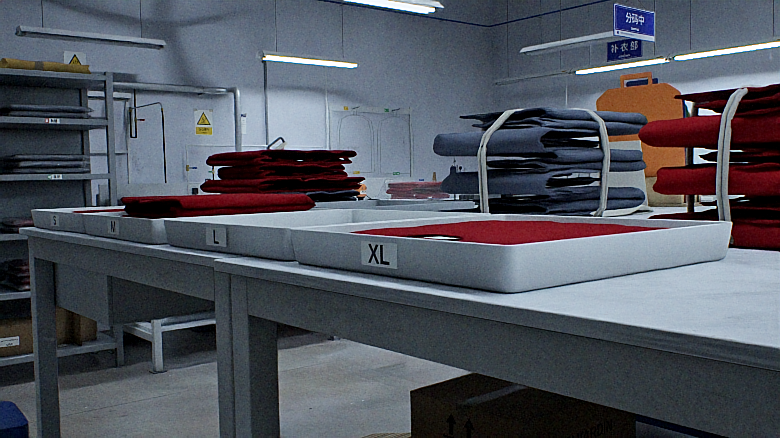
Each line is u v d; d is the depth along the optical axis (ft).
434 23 32.481
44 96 14.218
